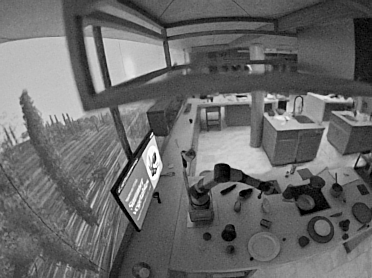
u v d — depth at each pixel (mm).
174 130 3166
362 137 2445
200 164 3588
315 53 720
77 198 747
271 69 6694
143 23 920
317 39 648
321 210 1106
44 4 232
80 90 337
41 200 497
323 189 1311
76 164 783
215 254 1039
